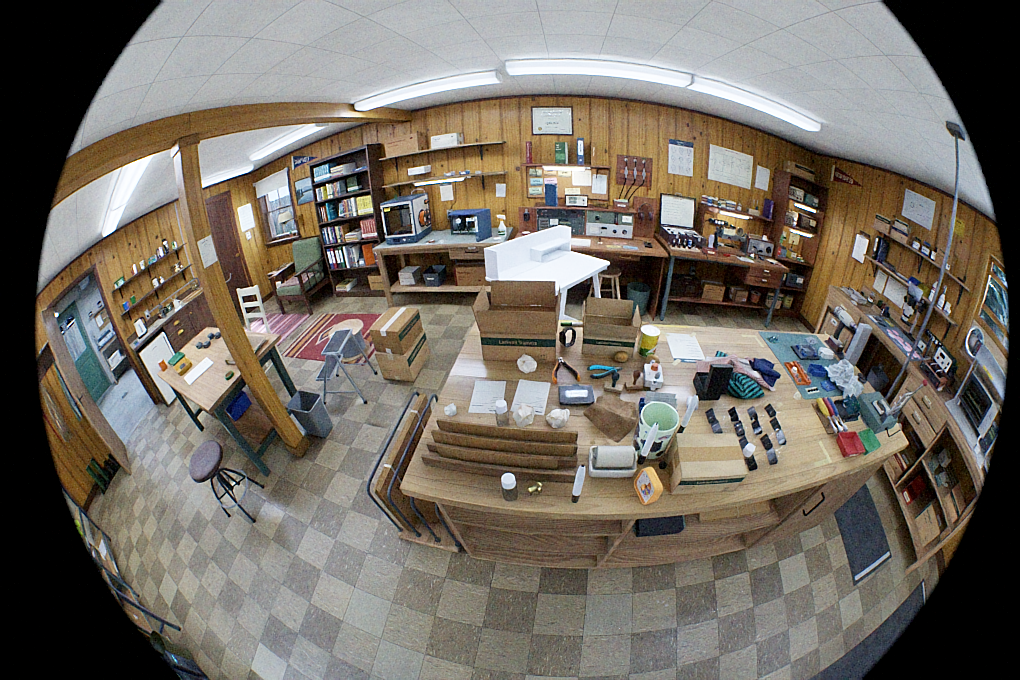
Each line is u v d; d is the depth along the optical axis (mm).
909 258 991
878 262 1377
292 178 3270
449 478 745
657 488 608
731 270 2968
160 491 944
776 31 406
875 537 608
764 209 2698
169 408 1771
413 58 1161
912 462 661
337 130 2760
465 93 2314
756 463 649
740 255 2659
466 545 1064
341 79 1162
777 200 2500
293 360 2664
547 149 2905
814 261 2567
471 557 1247
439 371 2529
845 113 692
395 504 1183
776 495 578
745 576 908
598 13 724
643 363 1120
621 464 709
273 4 259
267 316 3577
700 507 605
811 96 777
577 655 767
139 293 1509
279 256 4025
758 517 855
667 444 738
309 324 3300
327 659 585
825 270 2395
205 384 1207
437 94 2192
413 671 659
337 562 1103
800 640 409
